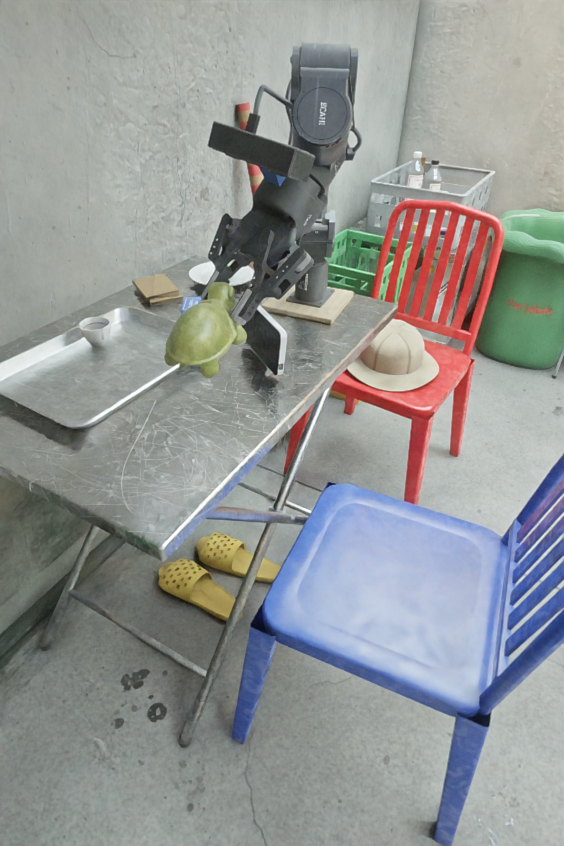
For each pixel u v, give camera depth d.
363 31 1.876
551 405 2.117
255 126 0.534
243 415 0.820
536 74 2.149
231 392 0.870
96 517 0.650
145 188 1.214
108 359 0.935
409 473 1.467
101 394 0.847
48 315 1.092
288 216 0.581
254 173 1.466
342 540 1.017
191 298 1.116
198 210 1.401
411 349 1.437
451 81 2.306
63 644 1.249
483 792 1.031
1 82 0.867
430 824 0.987
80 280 1.135
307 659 1.237
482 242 1.491
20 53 0.878
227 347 0.581
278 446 1.860
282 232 0.583
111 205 1.144
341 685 1.191
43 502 1.248
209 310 0.567
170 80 1.177
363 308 1.147
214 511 0.775
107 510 0.653
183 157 1.289
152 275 1.261
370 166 2.317
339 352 0.988
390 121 2.353
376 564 0.974
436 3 2.194
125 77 1.072
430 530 1.044
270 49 1.450
